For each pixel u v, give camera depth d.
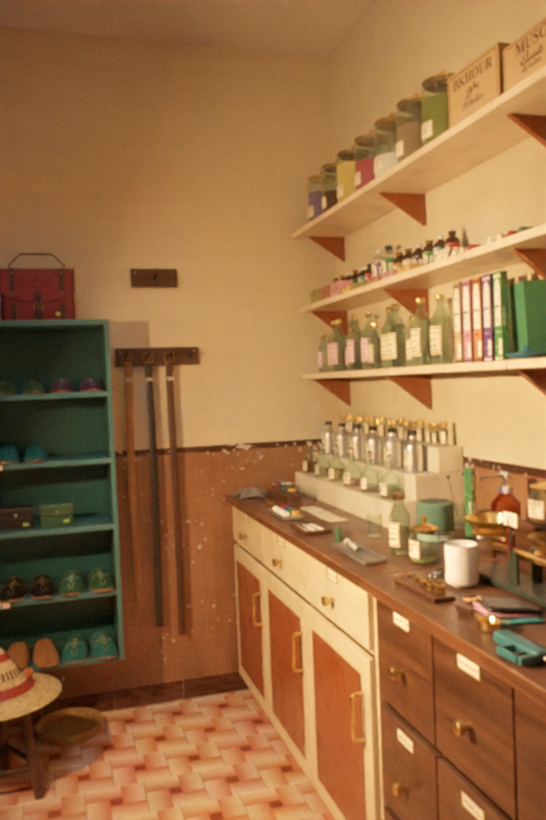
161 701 3.264
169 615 3.269
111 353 3.175
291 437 3.413
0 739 2.661
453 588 1.700
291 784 2.563
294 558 2.429
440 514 2.168
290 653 2.511
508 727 1.285
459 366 2.049
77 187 3.121
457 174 2.377
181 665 3.289
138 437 3.215
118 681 3.212
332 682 2.123
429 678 1.559
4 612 3.065
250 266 3.341
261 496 3.153
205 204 3.277
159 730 3.005
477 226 2.308
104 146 3.149
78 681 3.164
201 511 3.300
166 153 3.224
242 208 3.325
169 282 3.220
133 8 2.920
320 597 2.200
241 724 3.029
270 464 3.386
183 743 2.887
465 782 1.448
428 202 2.596
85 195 3.131
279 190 3.372
